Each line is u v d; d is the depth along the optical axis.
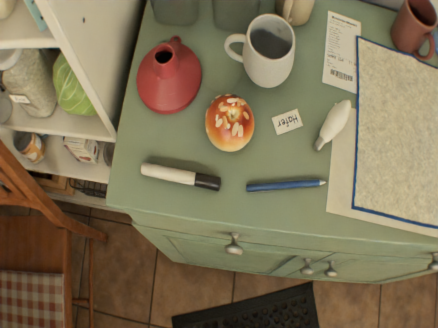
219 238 0.710
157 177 0.562
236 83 0.616
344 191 0.565
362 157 0.578
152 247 1.414
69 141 0.949
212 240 0.736
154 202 0.561
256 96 0.610
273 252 0.764
